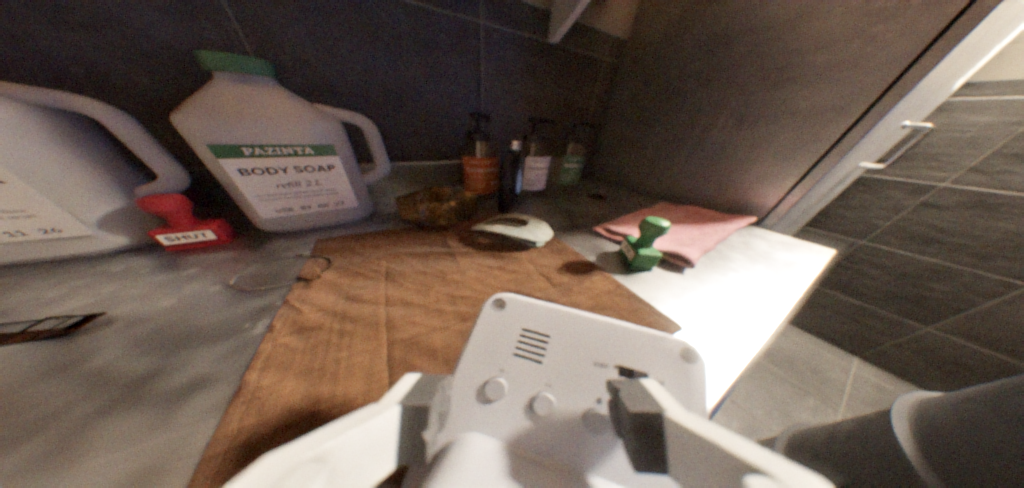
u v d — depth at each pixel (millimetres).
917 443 333
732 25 365
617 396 66
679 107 454
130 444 97
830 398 785
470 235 287
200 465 92
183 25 240
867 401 783
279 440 100
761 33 343
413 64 350
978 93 633
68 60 221
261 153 215
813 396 787
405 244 258
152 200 196
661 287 216
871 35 273
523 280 212
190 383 119
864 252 858
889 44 266
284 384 121
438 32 342
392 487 89
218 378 122
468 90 408
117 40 227
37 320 143
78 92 233
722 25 374
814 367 889
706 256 276
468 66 386
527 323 88
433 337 152
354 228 287
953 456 300
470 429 73
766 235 347
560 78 480
